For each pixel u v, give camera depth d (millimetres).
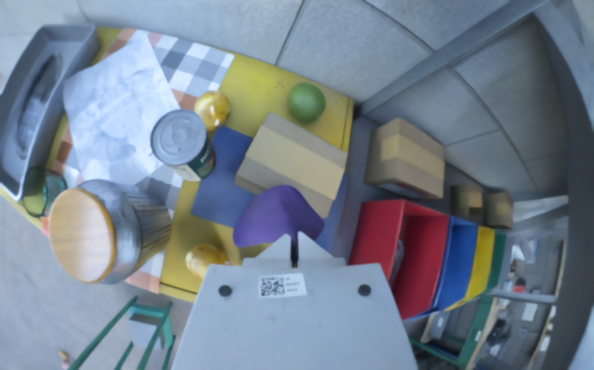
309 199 262
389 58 286
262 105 353
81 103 244
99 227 115
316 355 53
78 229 107
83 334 695
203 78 327
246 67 356
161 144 200
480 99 275
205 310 69
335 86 402
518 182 494
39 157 181
